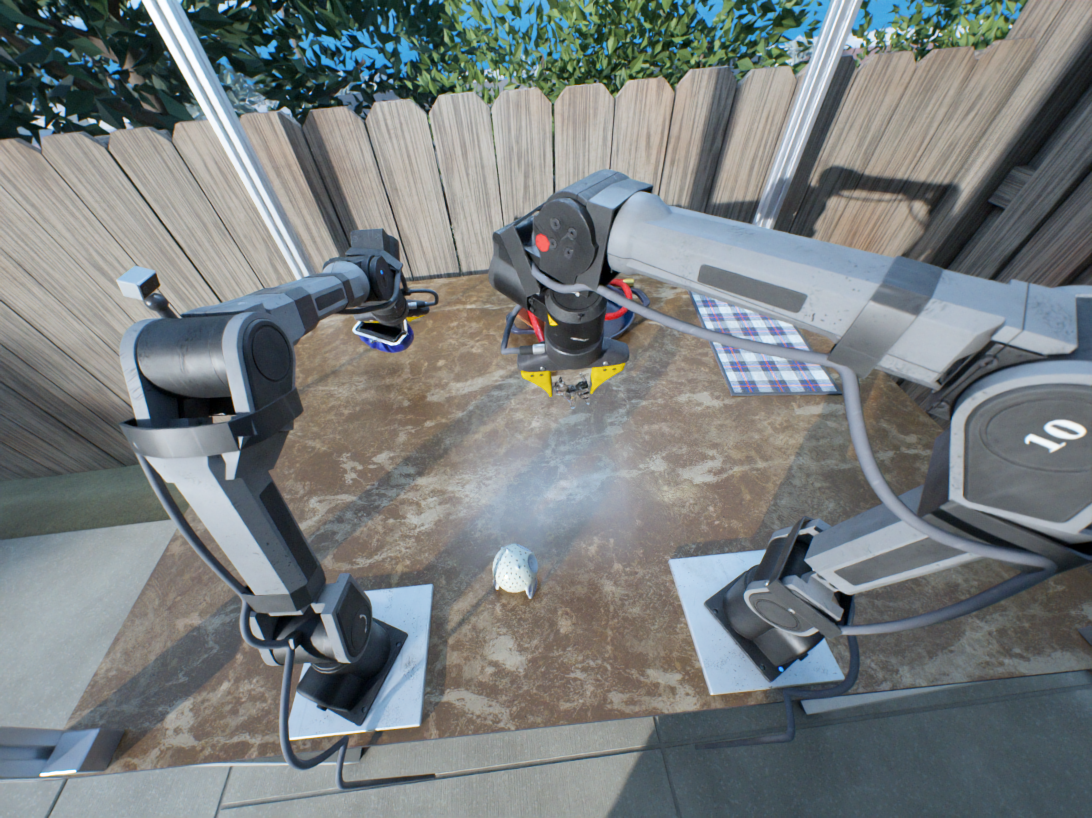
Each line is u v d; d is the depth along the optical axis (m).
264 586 0.328
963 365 0.196
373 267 0.500
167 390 0.273
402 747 1.052
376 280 0.502
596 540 0.579
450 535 0.598
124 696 0.482
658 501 0.615
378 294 0.517
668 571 0.543
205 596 0.558
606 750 1.023
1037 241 1.006
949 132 1.063
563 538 0.584
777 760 0.990
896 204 1.197
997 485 0.194
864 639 0.475
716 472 0.643
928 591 0.506
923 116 1.027
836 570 0.321
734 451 0.669
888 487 0.209
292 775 1.027
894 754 0.985
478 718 0.447
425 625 0.507
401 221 1.086
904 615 0.490
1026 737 0.991
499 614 0.519
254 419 0.269
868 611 0.495
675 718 1.058
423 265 1.185
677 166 1.056
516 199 1.075
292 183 0.992
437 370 0.858
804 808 0.932
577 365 0.411
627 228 0.262
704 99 0.952
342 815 0.972
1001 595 0.224
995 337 0.176
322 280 0.406
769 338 0.855
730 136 1.014
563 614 0.514
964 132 1.067
